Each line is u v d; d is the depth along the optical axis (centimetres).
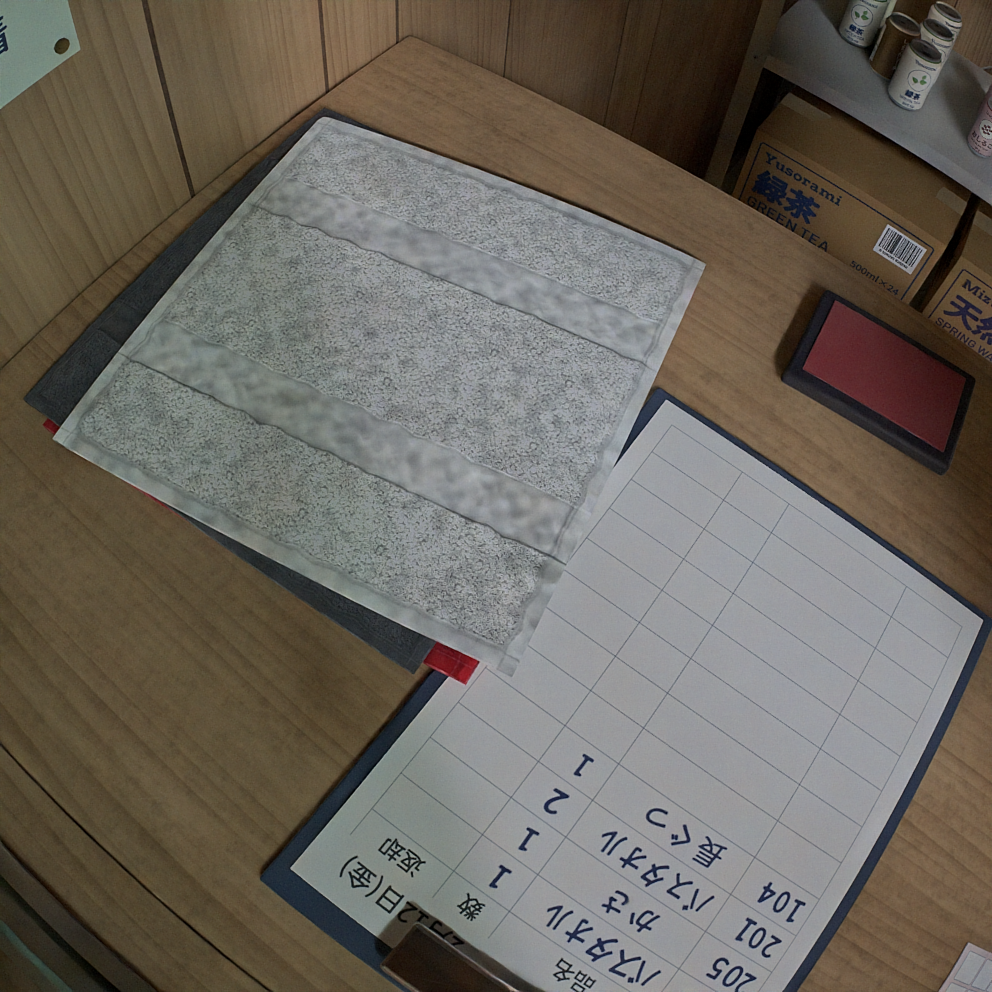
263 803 36.4
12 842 34.4
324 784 37.0
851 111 126.0
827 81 125.9
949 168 121.3
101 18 37.1
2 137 36.6
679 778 37.5
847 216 149.6
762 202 160.7
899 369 47.5
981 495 45.5
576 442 44.1
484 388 45.2
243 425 43.5
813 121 151.0
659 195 54.0
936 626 41.3
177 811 35.9
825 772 37.8
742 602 41.4
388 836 35.7
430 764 37.3
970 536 44.3
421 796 36.6
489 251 49.4
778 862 35.8
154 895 34.3
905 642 40.8
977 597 42.6
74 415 43.2
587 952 33.8
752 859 35.9
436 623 39.4
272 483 42.2
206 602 40.4
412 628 39.4
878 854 36.1
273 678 39.0
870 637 40.9
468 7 65.0
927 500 45.1
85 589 40.3
